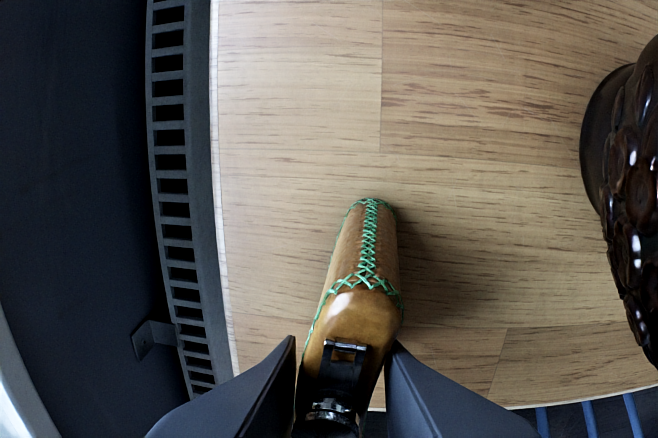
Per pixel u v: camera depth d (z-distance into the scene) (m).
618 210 0.106
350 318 0.112
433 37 0.172
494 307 0.210
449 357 0.224
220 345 0.413
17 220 0.214
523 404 0.230
